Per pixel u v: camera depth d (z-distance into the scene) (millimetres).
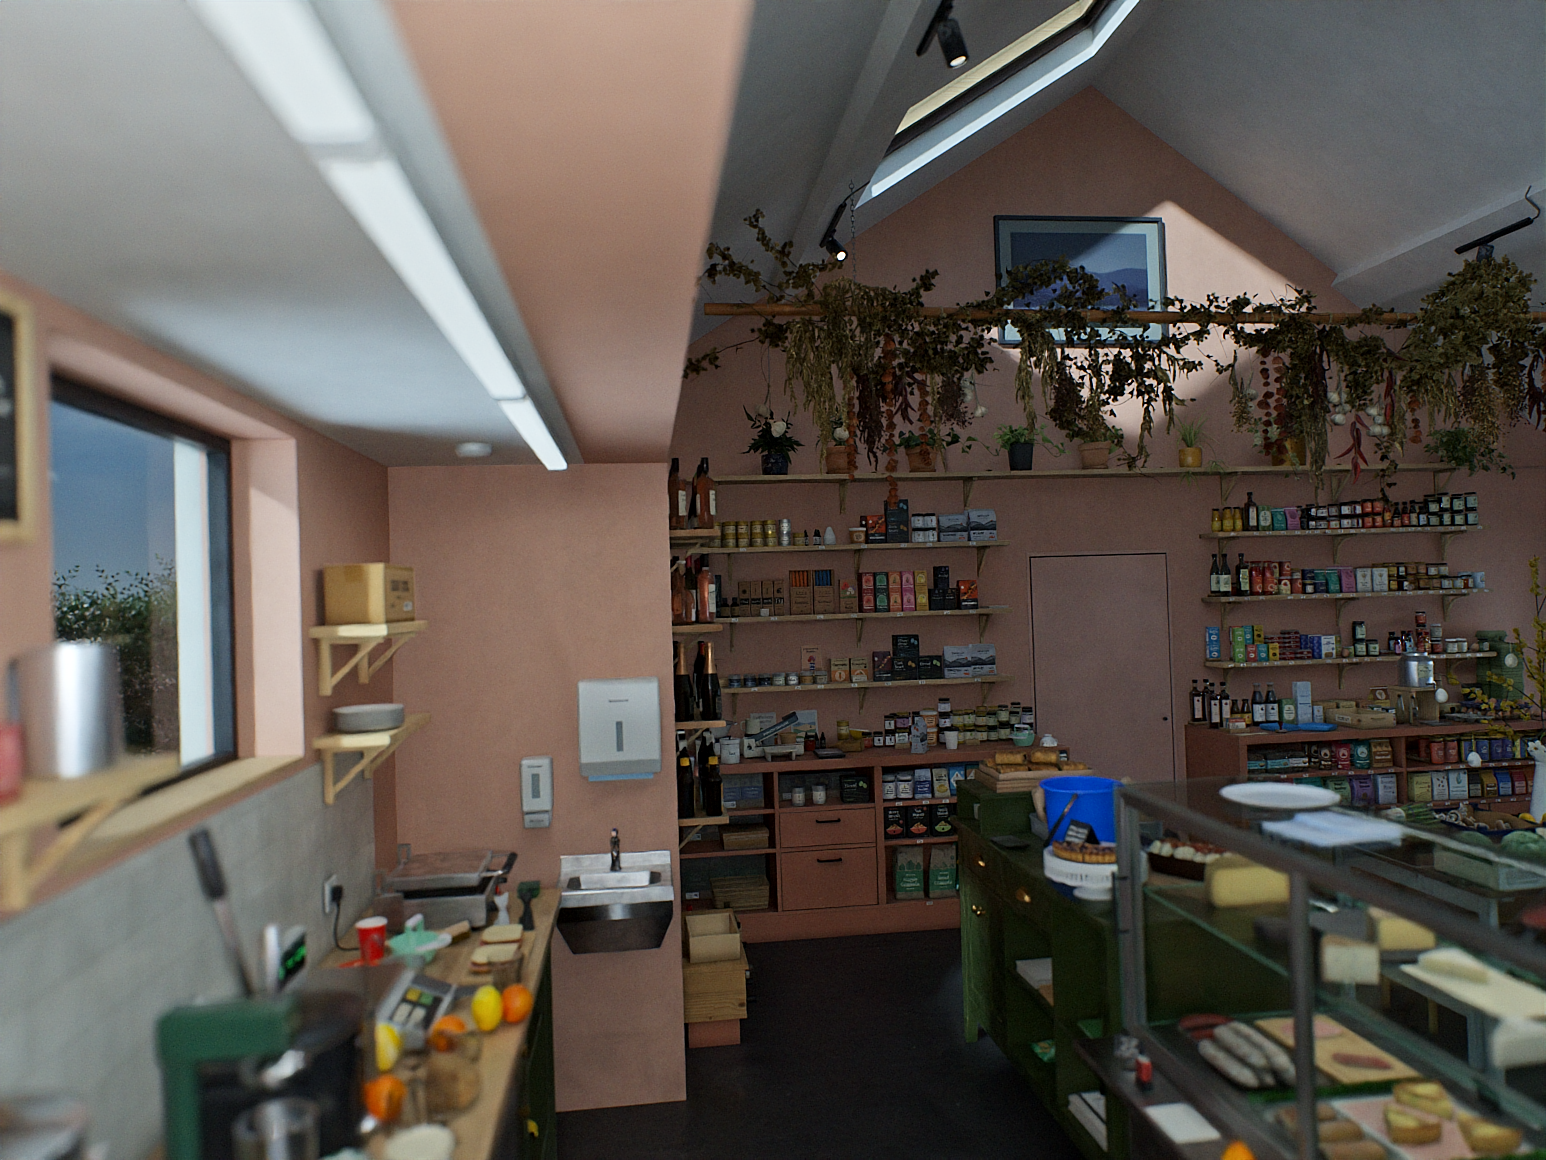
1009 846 3699
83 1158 1059
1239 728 6047
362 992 2288
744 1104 3770
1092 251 6437
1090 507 6419
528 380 2347
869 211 5839
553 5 869
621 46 937
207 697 2701
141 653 10607
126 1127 1748
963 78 5516
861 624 6087
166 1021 1387
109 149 1113
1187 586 6487
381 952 2810
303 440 2806
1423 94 5121
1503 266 4836
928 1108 3698
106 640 10737
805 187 4528
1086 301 4617
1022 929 3748
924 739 5700
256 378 2238
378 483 3596
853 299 4381
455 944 2900
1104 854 3021
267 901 2419
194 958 2026
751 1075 3995
